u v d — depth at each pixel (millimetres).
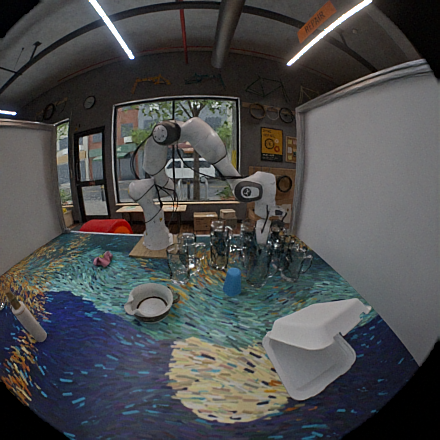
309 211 871
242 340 356
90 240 935
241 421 118
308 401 123
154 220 817
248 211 3384
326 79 2527
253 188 581
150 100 2766
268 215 577
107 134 2815
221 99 2844
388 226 320
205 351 326
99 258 667
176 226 3325
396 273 250
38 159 702
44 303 352
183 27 1331
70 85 2283
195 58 2431
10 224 482
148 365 267
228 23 997
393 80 140
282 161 3161
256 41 1878
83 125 2683
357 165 469
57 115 2486
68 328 302
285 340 239
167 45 2077
